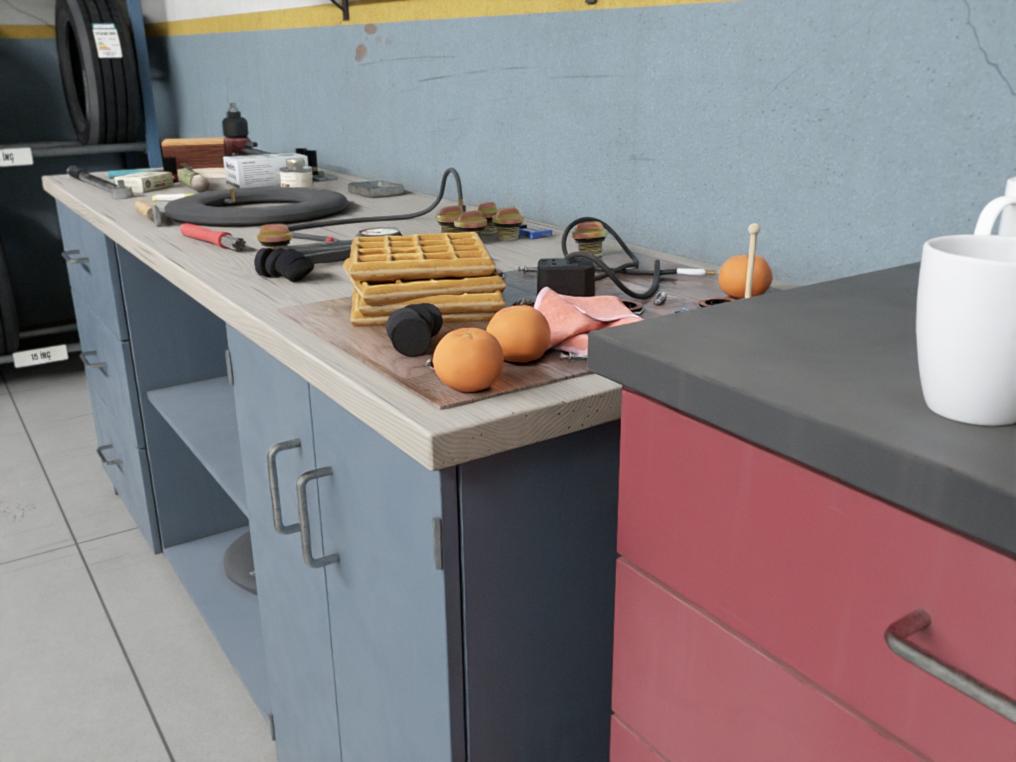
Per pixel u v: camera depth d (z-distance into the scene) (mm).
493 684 903
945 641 546
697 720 759
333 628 1131
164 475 2106
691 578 730
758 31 1189
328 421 1004
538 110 1615
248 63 2780
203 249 1468
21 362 3454
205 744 1698
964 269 521
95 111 3283
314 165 2279
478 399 824
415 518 859
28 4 3579
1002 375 531
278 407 1143
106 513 2553
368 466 932
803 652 644
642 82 1385
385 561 944
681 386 666
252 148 2373
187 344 2052
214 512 2199
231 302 1161
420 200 1918
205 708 1791
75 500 2629
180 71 3393
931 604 549
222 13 2887
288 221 1667
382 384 868
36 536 2436
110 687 1854
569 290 1085
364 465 941
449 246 1109
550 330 982
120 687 1853
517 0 1604
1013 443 529
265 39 2627
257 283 1250
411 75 1966
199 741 1706
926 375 566
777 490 635
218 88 3064
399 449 859
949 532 529
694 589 729
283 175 2035
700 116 1301
